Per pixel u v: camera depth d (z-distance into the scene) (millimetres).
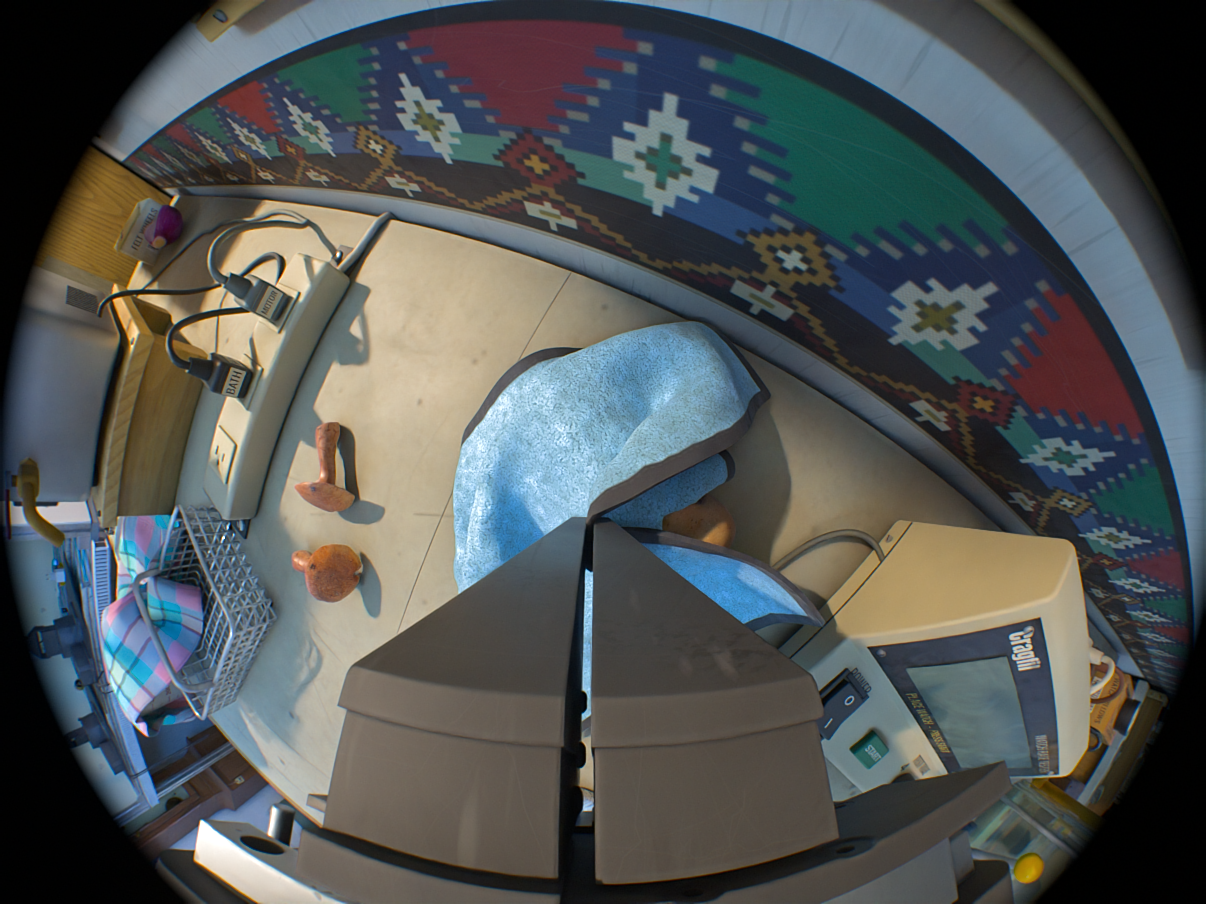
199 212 226
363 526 187
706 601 53
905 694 121
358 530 187
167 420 170
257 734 180
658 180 104
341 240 201
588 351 147
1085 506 87
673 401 141
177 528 148
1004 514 162
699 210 111
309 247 203
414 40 56
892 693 129
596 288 190
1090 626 154
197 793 495
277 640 185
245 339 201
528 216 159
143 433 146
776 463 182
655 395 157
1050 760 55
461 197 159
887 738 130
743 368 178
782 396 184
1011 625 70
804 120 57
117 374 112
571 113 85
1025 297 54
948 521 175
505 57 64
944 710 104
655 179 104
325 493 161
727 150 79
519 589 56
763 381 184
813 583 177
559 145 102
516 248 200
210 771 639
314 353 196
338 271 180
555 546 83
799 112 55
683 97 66
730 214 105
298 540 188
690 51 50
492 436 160
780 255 112
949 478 180
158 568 139
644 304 189
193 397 194
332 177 162
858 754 126
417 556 185
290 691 182
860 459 180
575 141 98
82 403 79
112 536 203
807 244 99
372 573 185
